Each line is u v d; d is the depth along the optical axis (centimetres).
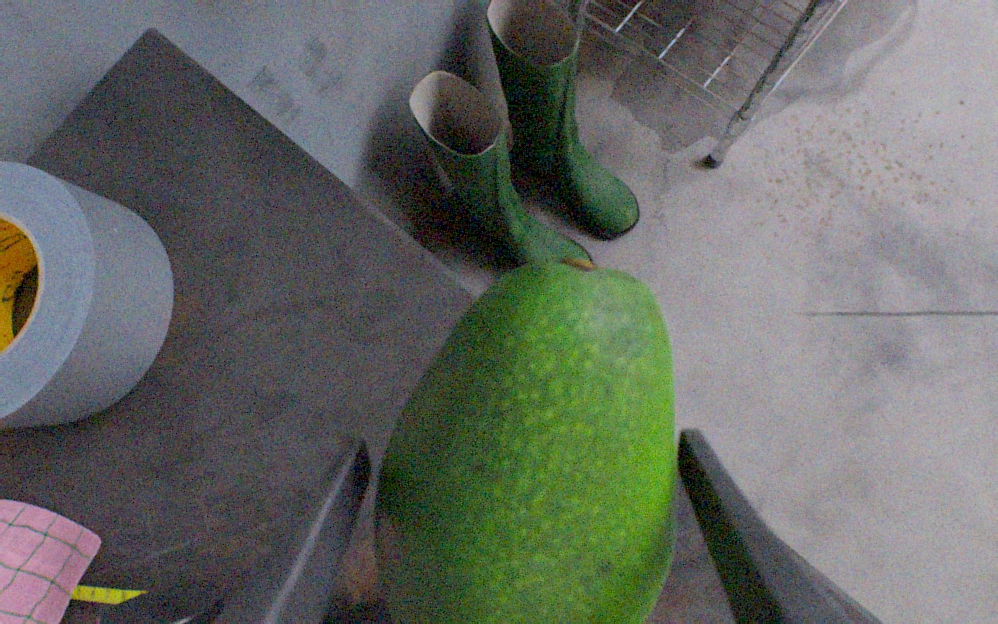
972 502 77.9
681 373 86.4
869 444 81.0
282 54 47.2
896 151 88.1
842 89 91.1
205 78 29.2
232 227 27.4
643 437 7.3
